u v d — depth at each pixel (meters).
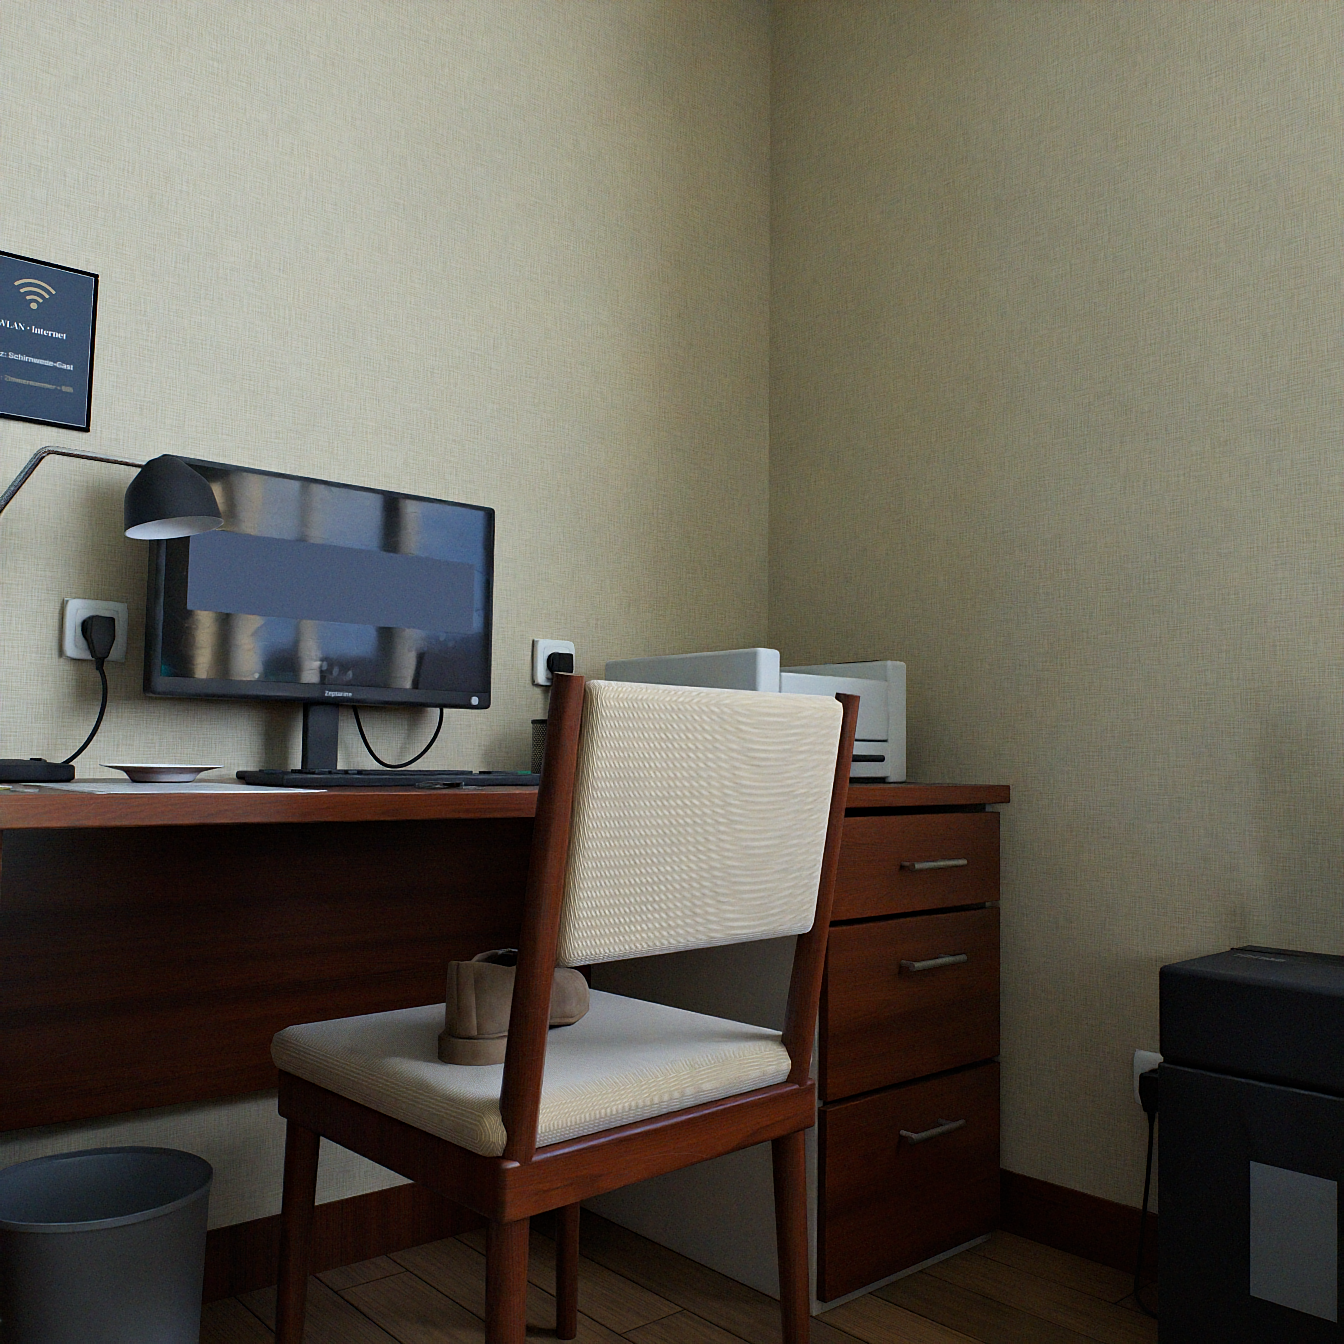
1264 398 1.740
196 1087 1.636
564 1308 1.590
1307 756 1.669
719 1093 1.242
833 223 2.404
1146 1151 1.811
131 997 1.586
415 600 1.807
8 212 1.573
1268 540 1.726
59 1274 1.193
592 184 2.231
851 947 1.722
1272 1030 1.424
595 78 2.246
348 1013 1.788
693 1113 1.205
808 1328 1.311
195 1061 1.637
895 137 2.294
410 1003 1.856
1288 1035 1.410
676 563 2.326
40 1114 1.506
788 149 2.512
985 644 2.082
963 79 2.179
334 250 1.883
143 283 1.687
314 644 1.699
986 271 2.121
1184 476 1.827
